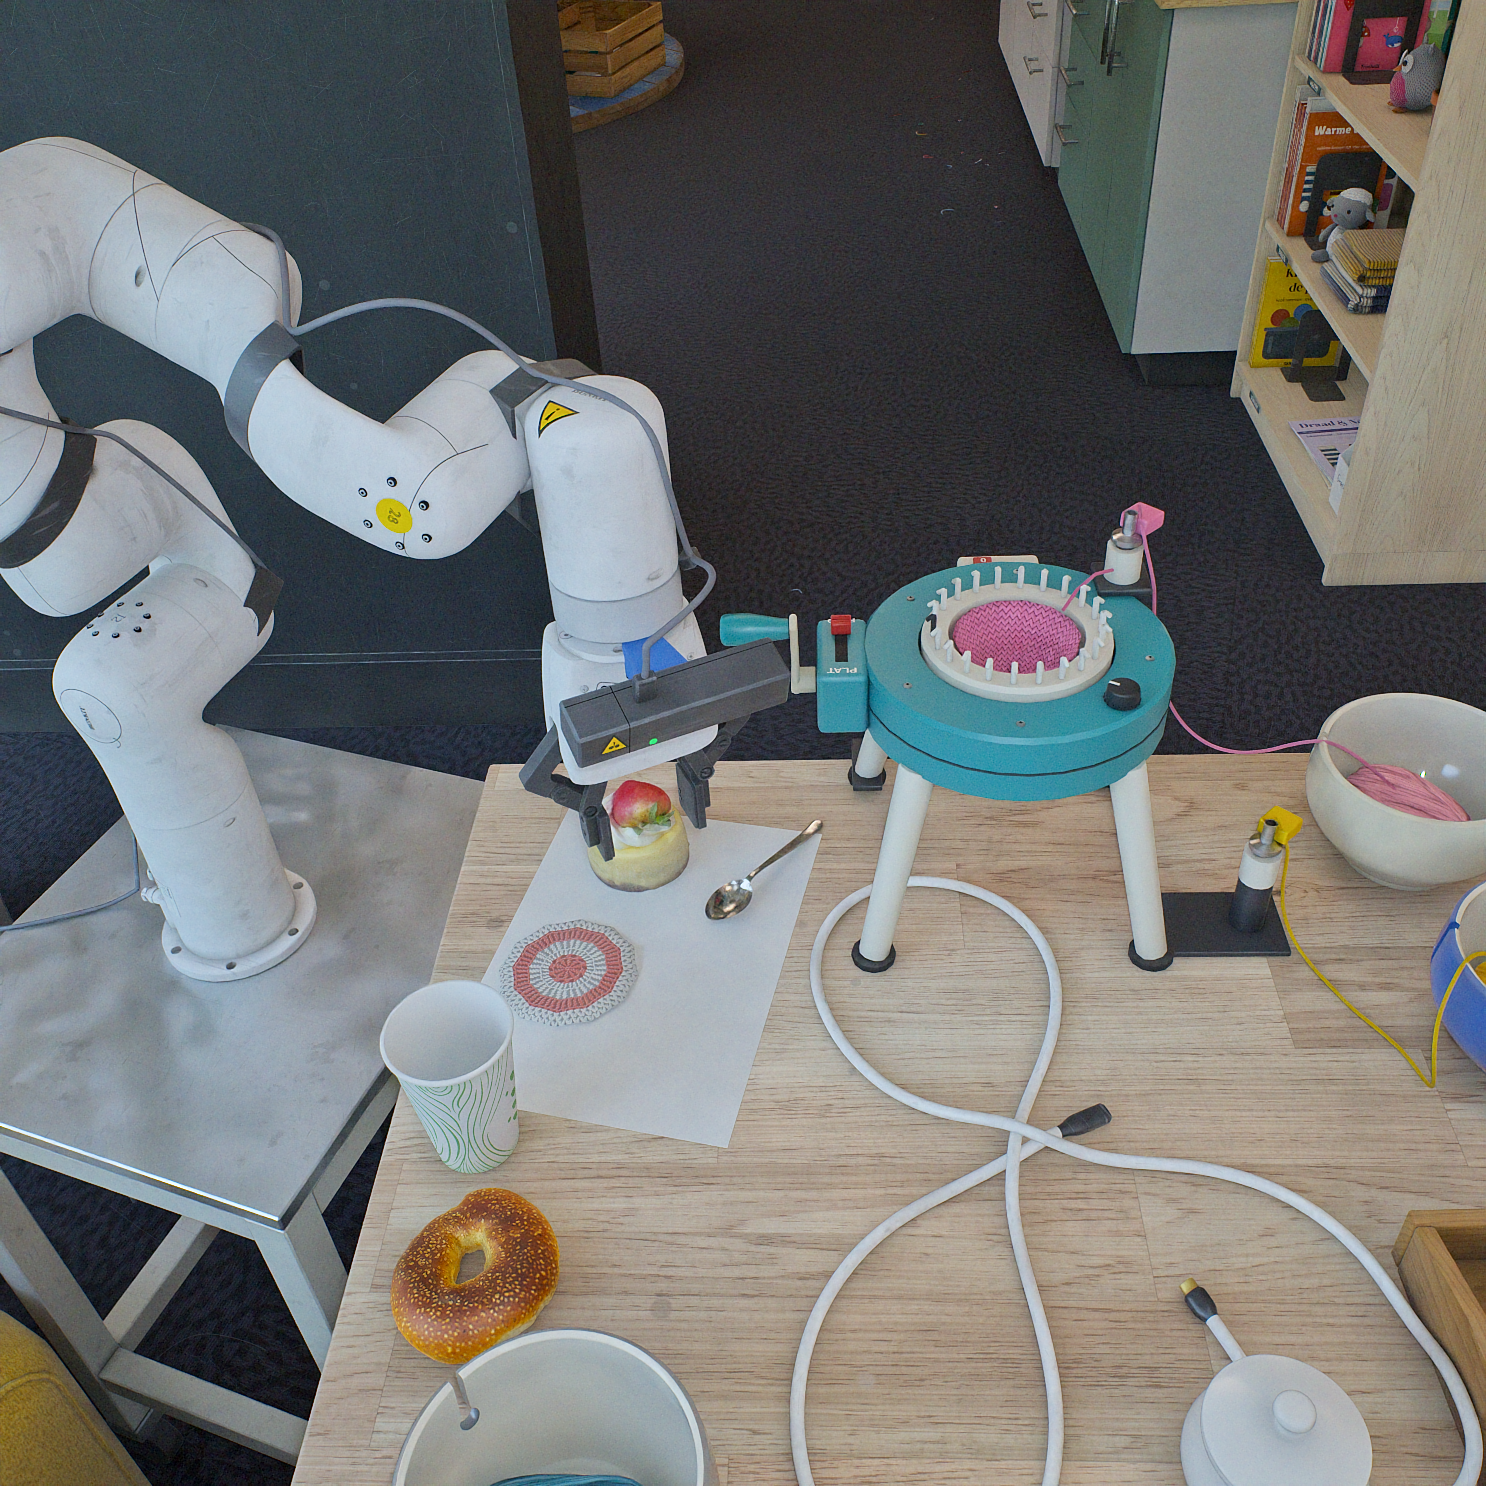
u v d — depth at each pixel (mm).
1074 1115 900
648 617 796
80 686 980
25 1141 1062
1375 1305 804
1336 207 2728
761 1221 866
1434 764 1091
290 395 717
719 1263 846
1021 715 903
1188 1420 718
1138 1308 810
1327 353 3149
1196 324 3210
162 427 2137
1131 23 3109
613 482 737
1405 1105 904
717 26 6179
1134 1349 792
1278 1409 671
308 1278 1036
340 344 2040
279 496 2205
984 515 2924
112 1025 1128
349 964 1164
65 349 2063
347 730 2488
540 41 1948
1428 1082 904
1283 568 2714
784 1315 819
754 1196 880
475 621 2340
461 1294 808
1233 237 3083
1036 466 3068
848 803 1153
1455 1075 920
